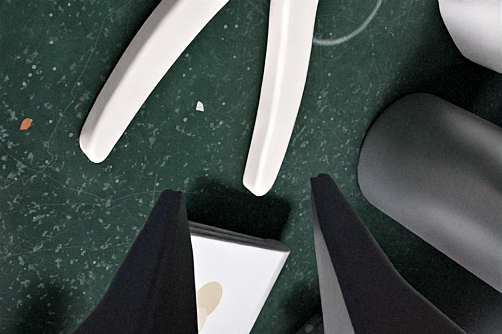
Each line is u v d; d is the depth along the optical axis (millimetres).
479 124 275
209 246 262
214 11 221
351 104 287
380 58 286
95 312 75
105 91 221
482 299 416
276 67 247
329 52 270
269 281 288
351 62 278
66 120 223
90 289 255
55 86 216
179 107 244
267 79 253
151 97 236
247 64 252
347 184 306
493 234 244
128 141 238
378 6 273
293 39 243
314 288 324
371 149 294
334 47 270
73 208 237
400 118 289
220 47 243
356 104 289
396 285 74
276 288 310
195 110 248
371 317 70
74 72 217
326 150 291
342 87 281
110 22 217
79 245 245
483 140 264
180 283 90
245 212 281
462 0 274
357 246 82
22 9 200
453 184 260
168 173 253
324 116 282
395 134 286
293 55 246
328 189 95
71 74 217
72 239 242
